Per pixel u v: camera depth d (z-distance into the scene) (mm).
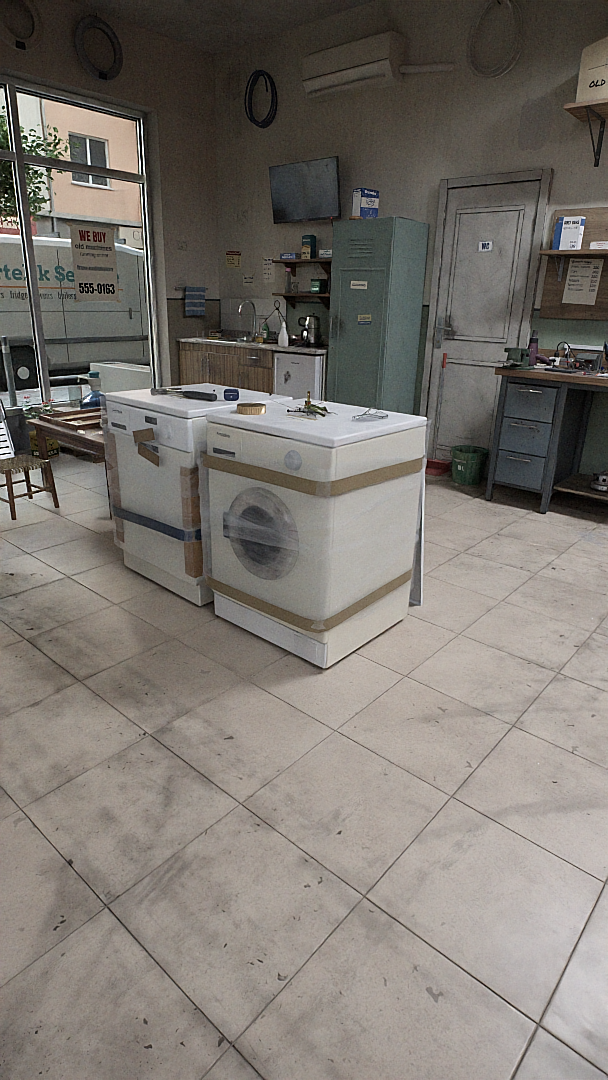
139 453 2489
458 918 1300
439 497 4162
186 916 1290
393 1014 1116
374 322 4427
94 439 3413
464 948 1237
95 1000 1124
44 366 5086
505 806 1600
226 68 5263
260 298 5716
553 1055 1054
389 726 1897
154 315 5750
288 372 5022
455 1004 1134
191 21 4652
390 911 1313
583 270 3832
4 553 3083
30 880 1358
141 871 1390
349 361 4664
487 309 4300
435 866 1423
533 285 4039
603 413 4006
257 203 5439
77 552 3119
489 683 2126
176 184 5380
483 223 4156
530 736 1866
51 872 1379
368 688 2083
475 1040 1077
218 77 5347
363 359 4575
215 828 1511
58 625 2425
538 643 2386
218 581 2326
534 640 2407
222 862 1419
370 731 1873
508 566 3088
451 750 1800
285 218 5121
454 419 4698
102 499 3942
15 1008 1105
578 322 3957
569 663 2256
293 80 4860
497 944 1246
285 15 4521
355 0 4260
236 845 1465
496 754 1788
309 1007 1125
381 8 4238
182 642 2331
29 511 3690
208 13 4513
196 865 1410
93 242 5151
